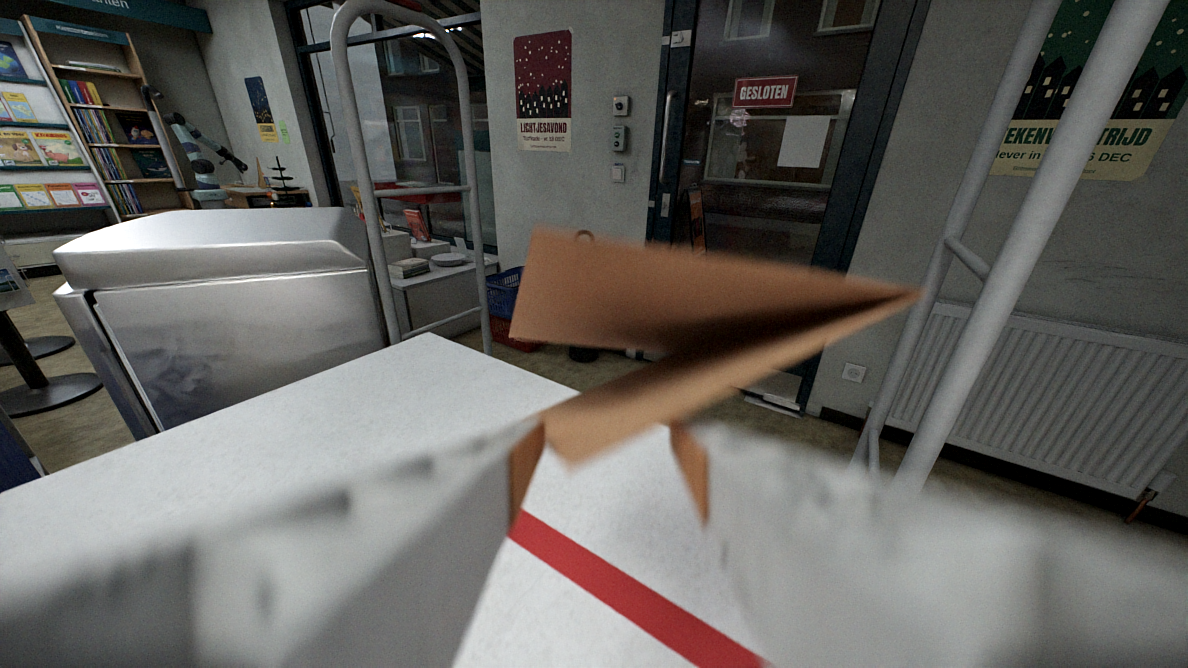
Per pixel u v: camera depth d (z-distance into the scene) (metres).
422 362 0.700
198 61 4.355
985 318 0.434
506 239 2.823
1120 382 1.358
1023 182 1.390
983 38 1.328
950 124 1.438
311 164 3.954
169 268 0.963
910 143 1.513
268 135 4.167
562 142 2.317
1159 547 1.408
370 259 1.722
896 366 0.798
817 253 1.807
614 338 0.200
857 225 1.686
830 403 1.998
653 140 2.031
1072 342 1.388
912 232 1.599
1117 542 1.421
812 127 1.673
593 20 1.991
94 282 0.910
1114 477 1.447
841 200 1.691
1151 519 1.498
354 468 0.465
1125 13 0.325
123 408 1.016
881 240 1.662
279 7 3.466
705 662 0.299
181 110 4.338
